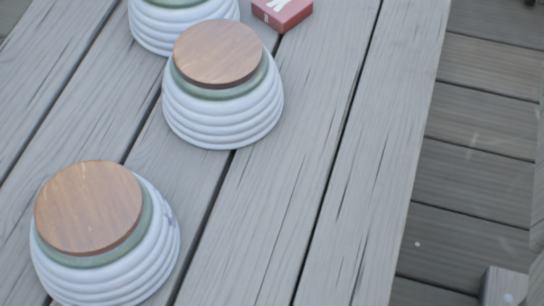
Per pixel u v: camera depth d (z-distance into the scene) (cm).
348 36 68.4
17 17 133.1
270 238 54.5
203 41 57.3
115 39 67.7
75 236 46.0
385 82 64.7
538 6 137.1
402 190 57.4
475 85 124.1
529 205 108.9
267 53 59.3
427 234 105.4
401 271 101.6
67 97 63.1
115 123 61.3
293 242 54.3
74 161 58.7
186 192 57.0
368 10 70.7
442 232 105.7
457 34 132.0
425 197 109.5
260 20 69.6
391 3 71.4
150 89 63.8
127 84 64.1
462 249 103.9
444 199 109.3
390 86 64.4
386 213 56.0
